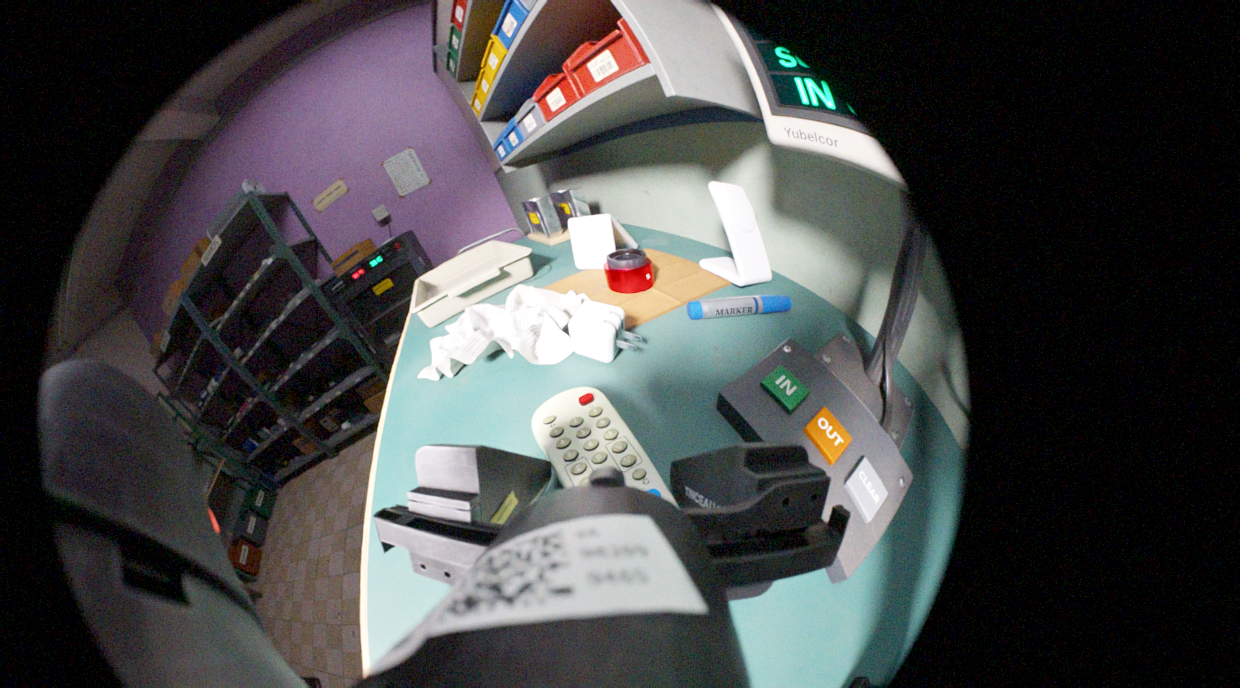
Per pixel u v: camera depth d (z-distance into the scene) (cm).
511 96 29.6
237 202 63.5
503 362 28.3
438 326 43.9
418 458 10.4
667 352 20.0
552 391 22.6
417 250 124.1
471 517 8.9
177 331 94.8
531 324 26.4
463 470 9.6
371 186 111.6
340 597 108.6
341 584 114.3
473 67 24.6
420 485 10.6
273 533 171.8
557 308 23.3
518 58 14.0
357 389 171.6
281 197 88.7
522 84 24.2
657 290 25.7
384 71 49.6
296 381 190.8
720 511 5.2
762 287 19.7
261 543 164.9
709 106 9.8
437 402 28.5
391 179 112.0
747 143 10.5
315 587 118.2
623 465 13.4
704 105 9.9
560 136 31.6
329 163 90.1
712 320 20.0
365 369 160.7
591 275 34.1
